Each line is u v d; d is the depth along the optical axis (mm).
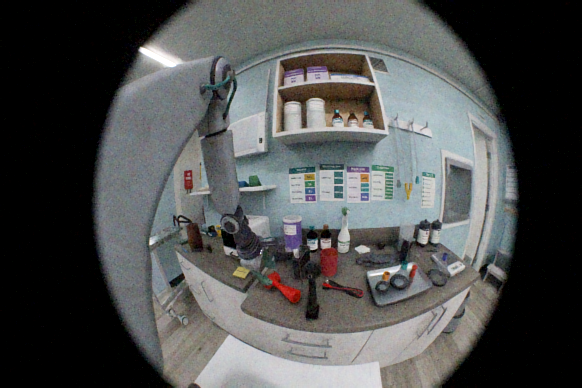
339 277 522
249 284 502
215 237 933
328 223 834
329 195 803
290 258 667
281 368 170
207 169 173
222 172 184
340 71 643
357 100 667
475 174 402
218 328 735
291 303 392
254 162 878
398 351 280
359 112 680
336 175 778
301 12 310
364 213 779
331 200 805
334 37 557
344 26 411
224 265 589
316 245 757
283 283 501
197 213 1778
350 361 342
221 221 227
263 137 771
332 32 501
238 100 835
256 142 785
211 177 182
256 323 382
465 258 739
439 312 208
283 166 840
